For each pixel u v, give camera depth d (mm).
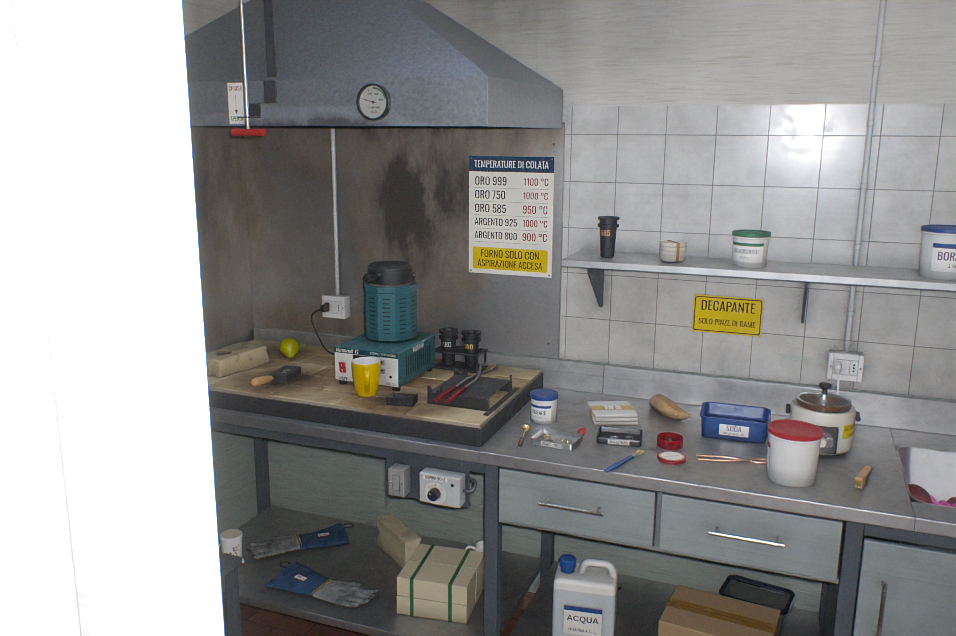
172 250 307
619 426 2470
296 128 3029
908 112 2303
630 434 2393
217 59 2358
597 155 2644
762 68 2424
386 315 2635
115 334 268
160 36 293
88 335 257
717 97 2485
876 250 2402
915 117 2299
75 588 278
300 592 2729
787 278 2289
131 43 281
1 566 250
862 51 2322
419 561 2696
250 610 3067
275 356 2974
